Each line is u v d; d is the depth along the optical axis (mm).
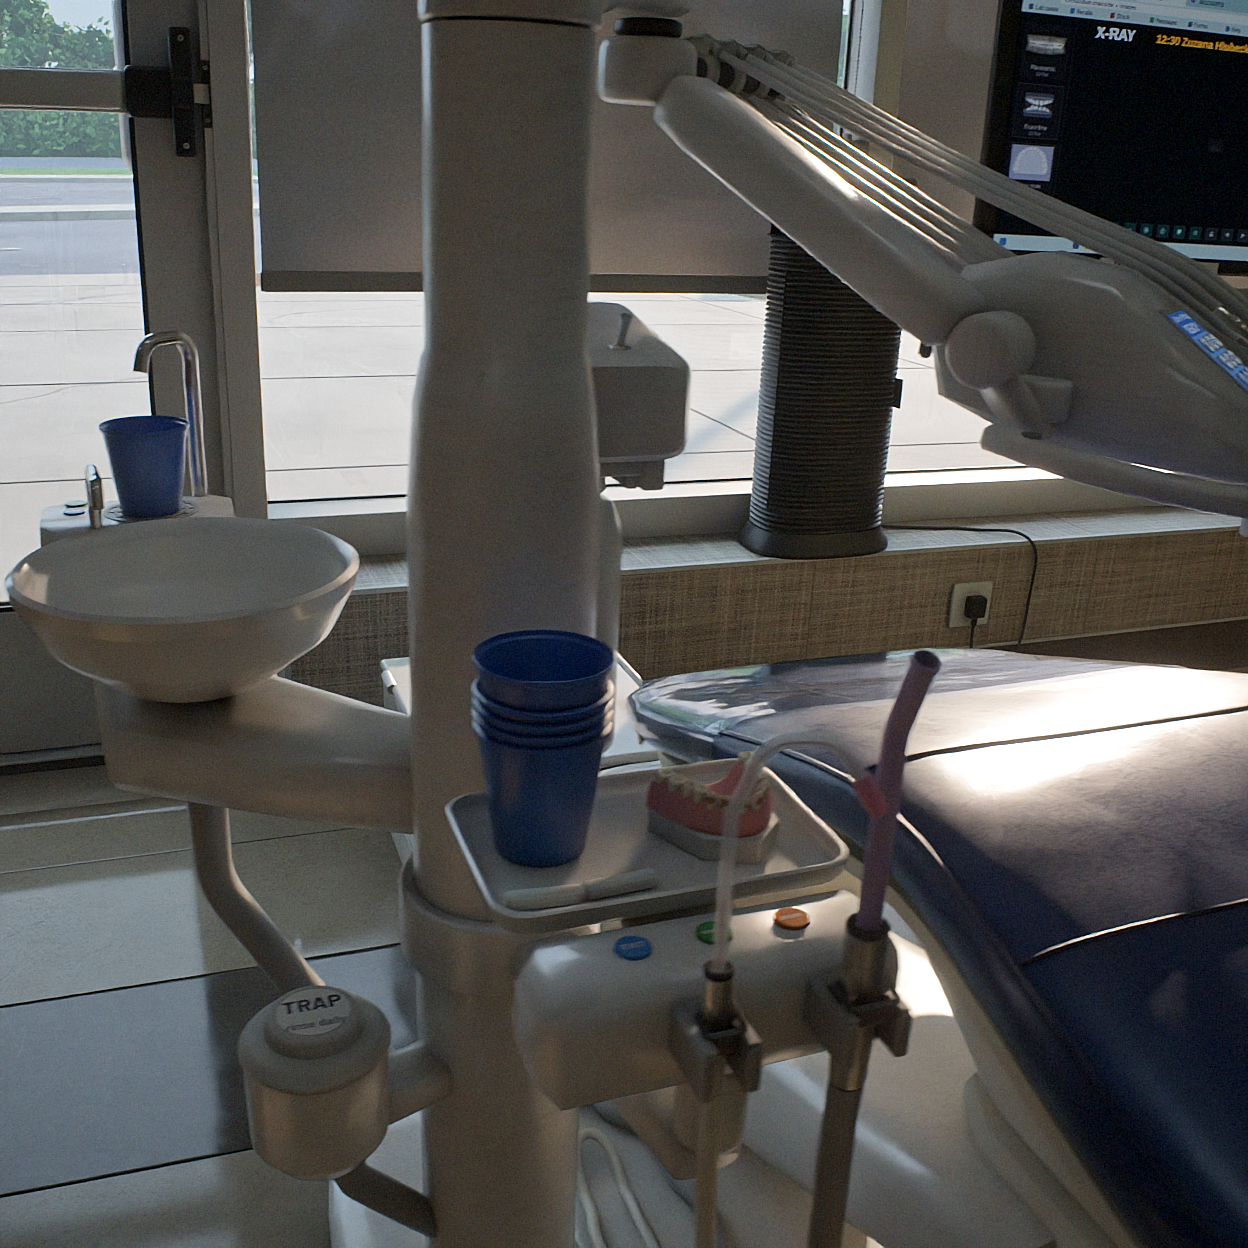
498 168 612
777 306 1996
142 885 1648
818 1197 586
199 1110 1263
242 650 787
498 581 676
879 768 508
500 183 615
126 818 1811
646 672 2087
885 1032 551
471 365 647
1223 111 1348
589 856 640
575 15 600
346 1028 726
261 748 816
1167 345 869
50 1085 1284
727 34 1996
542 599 686
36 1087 1280
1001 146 1301
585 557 701
